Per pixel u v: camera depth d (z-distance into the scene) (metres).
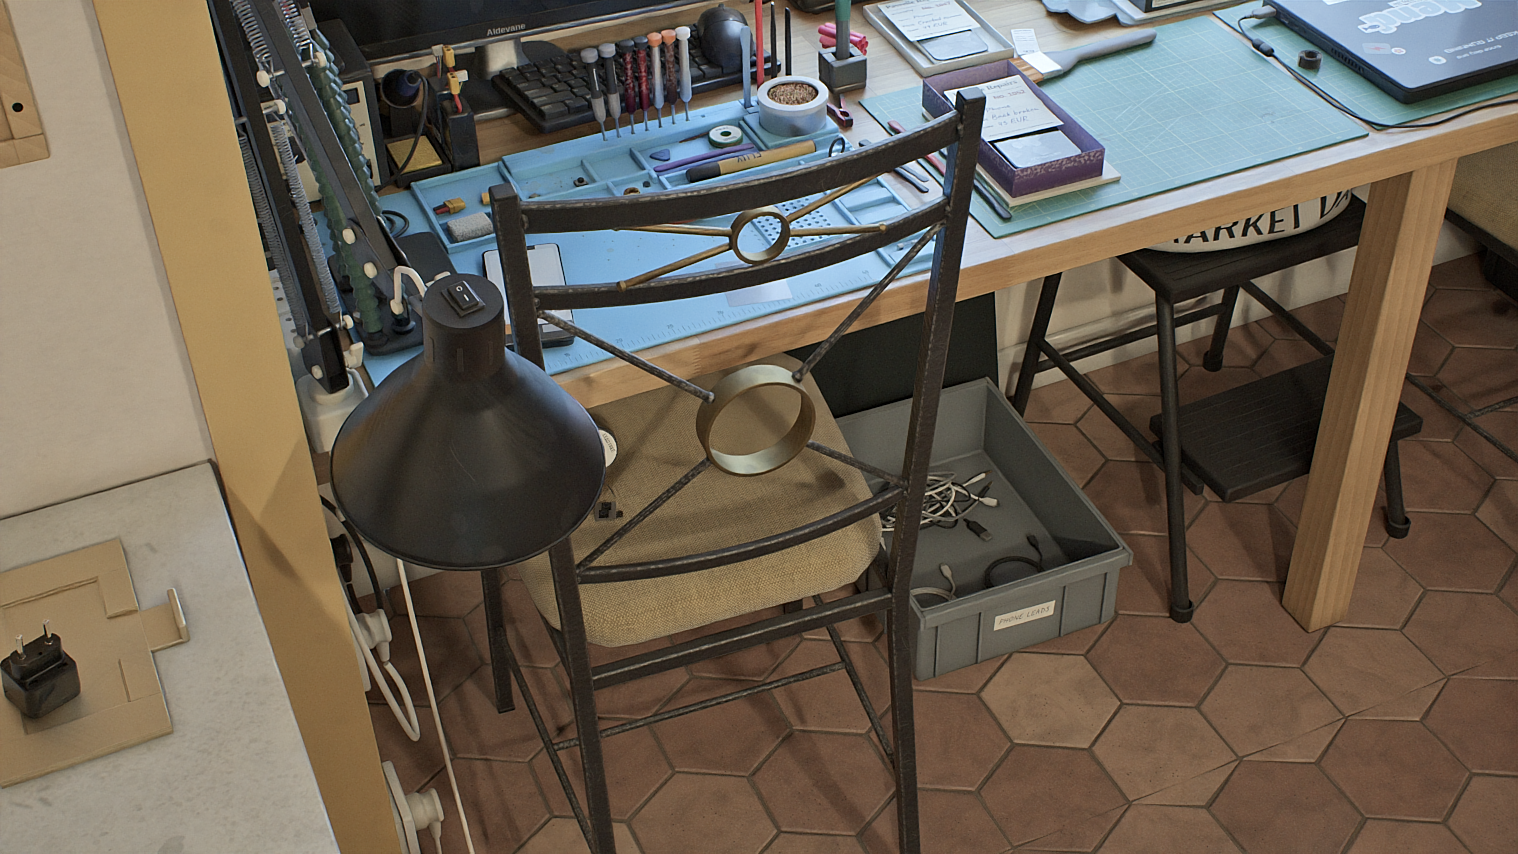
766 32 2.159
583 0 2.017
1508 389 2.810
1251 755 2.265
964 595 2.473
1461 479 2.653
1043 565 2.515
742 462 1.638
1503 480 2.649
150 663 1.203
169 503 1.337
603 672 1.813
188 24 1.178
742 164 1.902
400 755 2.297
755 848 2.173
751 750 2.290
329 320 1.532
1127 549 2.359
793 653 2.416
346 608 1.666
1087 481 2.671
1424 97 1.987
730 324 1.710
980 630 2.338
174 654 1.219
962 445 2.685
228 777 1.137
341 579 2.483
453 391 1.266
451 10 1.968
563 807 2.227
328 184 1.564
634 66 2.039
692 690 2.369
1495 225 2.347
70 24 1.161
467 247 1.811
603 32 2.168
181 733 1.165
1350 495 2.275
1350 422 2.206
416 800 1.835
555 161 1.915
